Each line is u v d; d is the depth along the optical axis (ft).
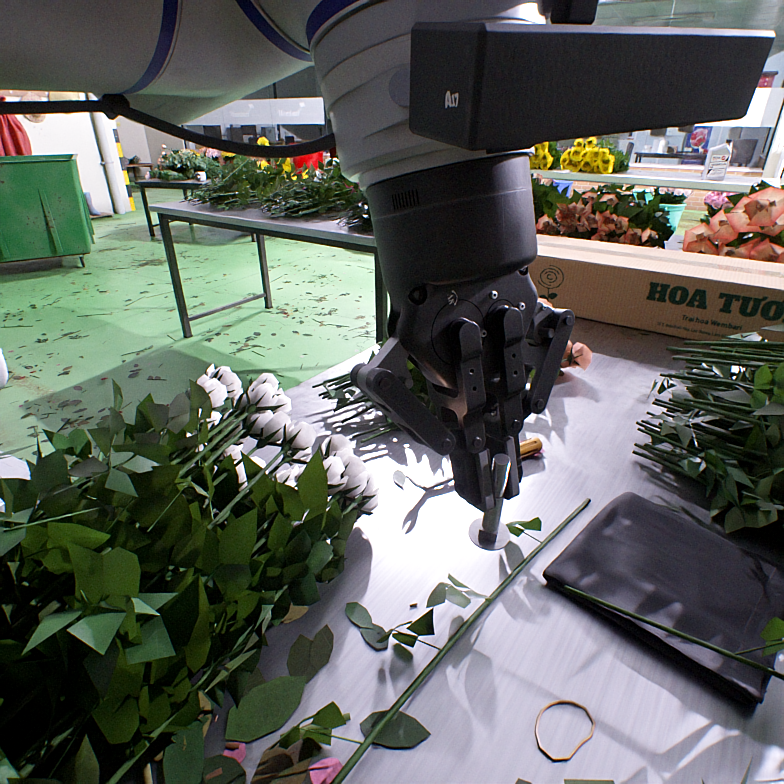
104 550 1.258
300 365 9.122
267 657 1.373
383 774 1.123
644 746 1.171
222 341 10.127
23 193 13.431
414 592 1.566
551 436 2.344
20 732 1.068
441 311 0.750
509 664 1.355
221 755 1.151
